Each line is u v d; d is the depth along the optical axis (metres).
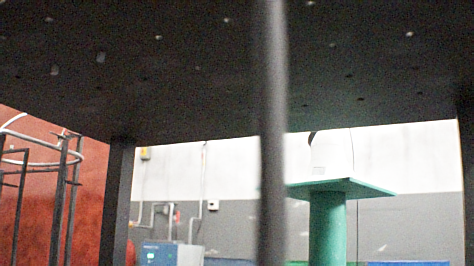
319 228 1.269
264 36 0.293
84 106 1.029
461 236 2.897
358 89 0.859
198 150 4.094
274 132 0.281
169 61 0.771
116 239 1.217
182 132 1.224
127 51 0.735
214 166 3.971
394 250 3.092
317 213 1.285
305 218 3.467
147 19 0.628
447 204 3.000
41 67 0.803
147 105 1.010
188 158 4.122
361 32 0.638
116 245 1.214
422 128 3.222
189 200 3.999
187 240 3.902
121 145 1.286
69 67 0.803
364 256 3.180
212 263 3.183
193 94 0.930
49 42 0.700
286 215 0.277
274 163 0.277
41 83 0.885
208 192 3.930
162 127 1.183
